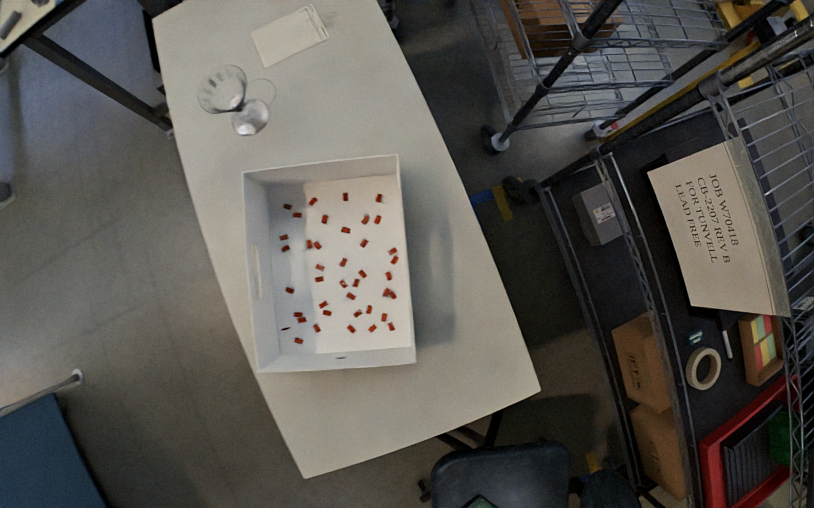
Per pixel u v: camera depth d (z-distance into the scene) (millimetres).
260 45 704
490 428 1290
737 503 733
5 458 920
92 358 1412
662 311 759
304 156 696
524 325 1421
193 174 695
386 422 679
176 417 1405
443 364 683
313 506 1393
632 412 1108
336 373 682
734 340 756
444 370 682
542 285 1426
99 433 1399
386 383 681
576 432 1405
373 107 699
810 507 356
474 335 685
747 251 447
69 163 1445
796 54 419
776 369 713
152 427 1402
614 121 1199
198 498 1391
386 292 677
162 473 1394
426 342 684
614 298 1139
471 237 691
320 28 705
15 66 1469
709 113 776
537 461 940
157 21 709
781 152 1452
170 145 1446
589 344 1418
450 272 689
